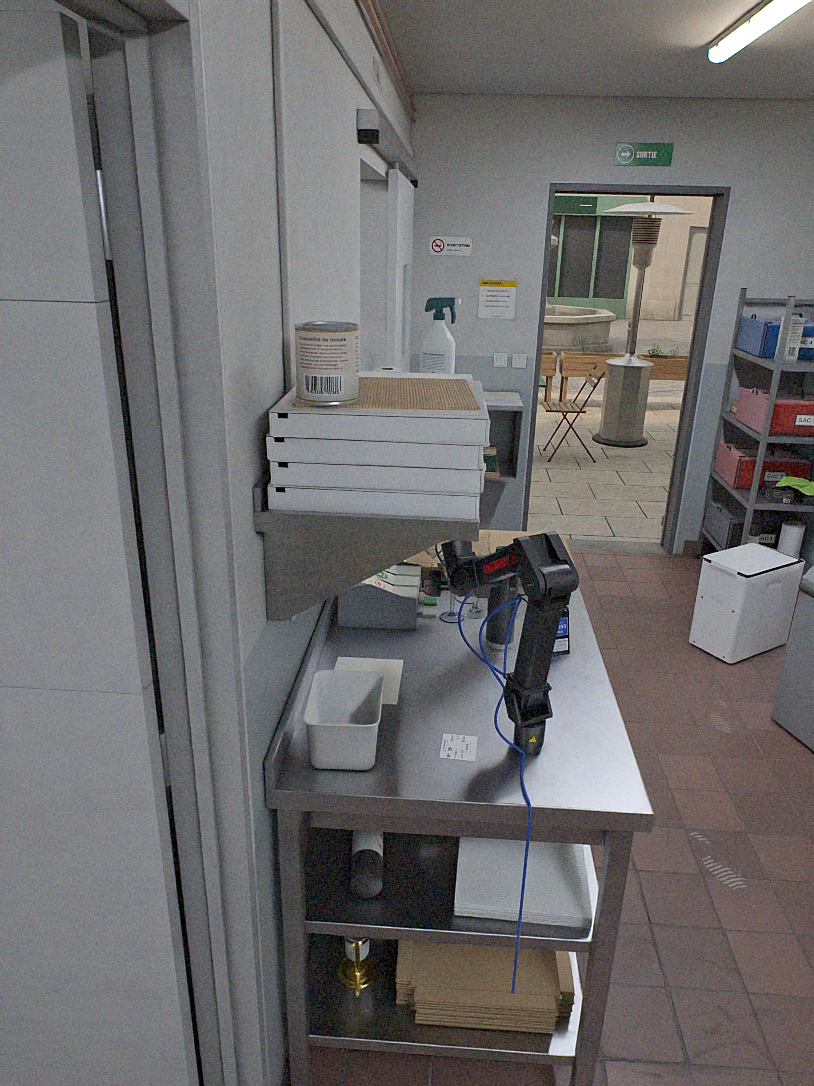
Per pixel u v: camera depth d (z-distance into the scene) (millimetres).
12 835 1249
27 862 1268
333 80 1777
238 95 1056
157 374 1000
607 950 1504
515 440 4628
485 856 1692
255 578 1268
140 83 879
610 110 4061
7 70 847
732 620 3578
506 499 4874
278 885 1568
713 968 2112
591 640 1951
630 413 7447
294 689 1597
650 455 7253
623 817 1368
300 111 1446
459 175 4219
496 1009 1675
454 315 2085
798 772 2911
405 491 1221
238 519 1151
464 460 1196
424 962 1765
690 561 4834
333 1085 1796
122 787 1199
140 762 1179
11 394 981
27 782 1207
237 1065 1494
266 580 1330
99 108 902
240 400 1133
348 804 1396
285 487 1357
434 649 1889
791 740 3098
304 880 1533
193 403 1023
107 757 1180
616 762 1494
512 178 4208
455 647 1901
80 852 1253
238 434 1131
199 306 977
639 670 3582
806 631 2995
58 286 928
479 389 1398
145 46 865
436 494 1220
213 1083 1517
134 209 940
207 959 1395
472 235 4325
